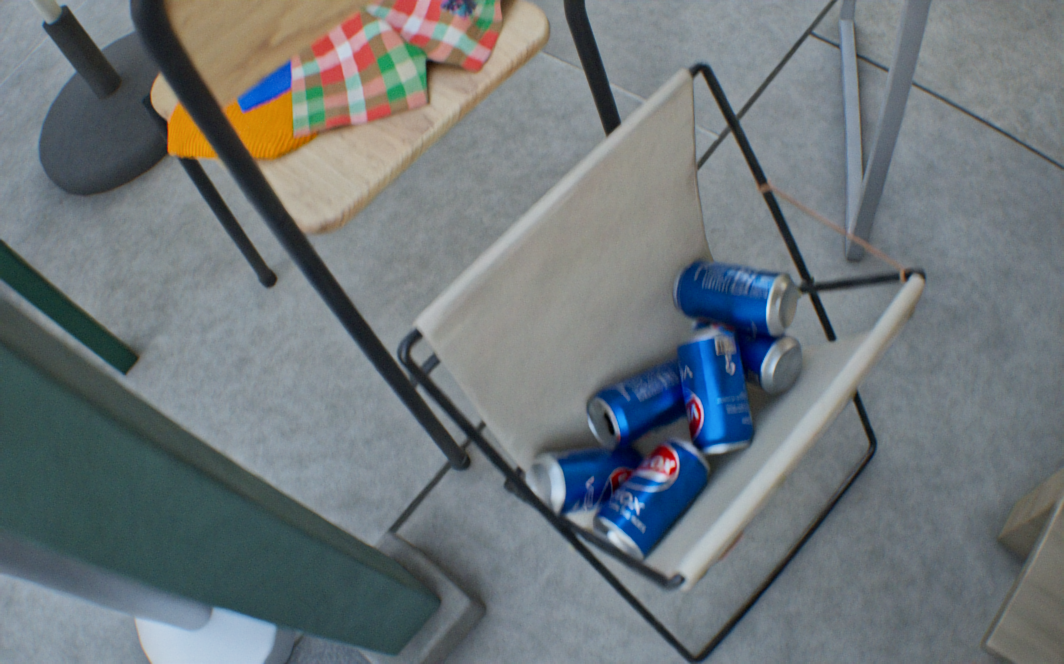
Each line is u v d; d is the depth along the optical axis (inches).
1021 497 36.23
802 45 51.69
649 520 29.87
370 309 47.89
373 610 30.02
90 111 57.97
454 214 49.91
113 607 31.49
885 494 37.91
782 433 29.07
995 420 38.32
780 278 31.07
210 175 55.50
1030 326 40.15
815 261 44.35
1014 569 34.70
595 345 32.66
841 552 37.09
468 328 25.38
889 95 31.90
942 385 39.78
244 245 45.71
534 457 33.27
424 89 30.28
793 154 47.79
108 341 46.41
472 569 39.99
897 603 35.36
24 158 61.84
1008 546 34.98
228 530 19.75
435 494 42.12
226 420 46.22
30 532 13.98
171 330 49.93
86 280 53.48
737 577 37.55
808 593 36.52
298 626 25.70
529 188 49.82
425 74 30.32
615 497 30.76
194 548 18.92
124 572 17.06
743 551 38.07
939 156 46.03
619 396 32.34
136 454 15.68
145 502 16.60
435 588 36.36
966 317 41.17
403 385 35.19
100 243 54.83
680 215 31.97
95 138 56.76
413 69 30.36
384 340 46.78
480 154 51.70
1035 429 37.60
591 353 32.76
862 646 34.80
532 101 53.03
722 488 29.97
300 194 29.29
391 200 51.28
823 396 23.78
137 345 49.93
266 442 45.13
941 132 46.78
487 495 41.64
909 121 47.54
